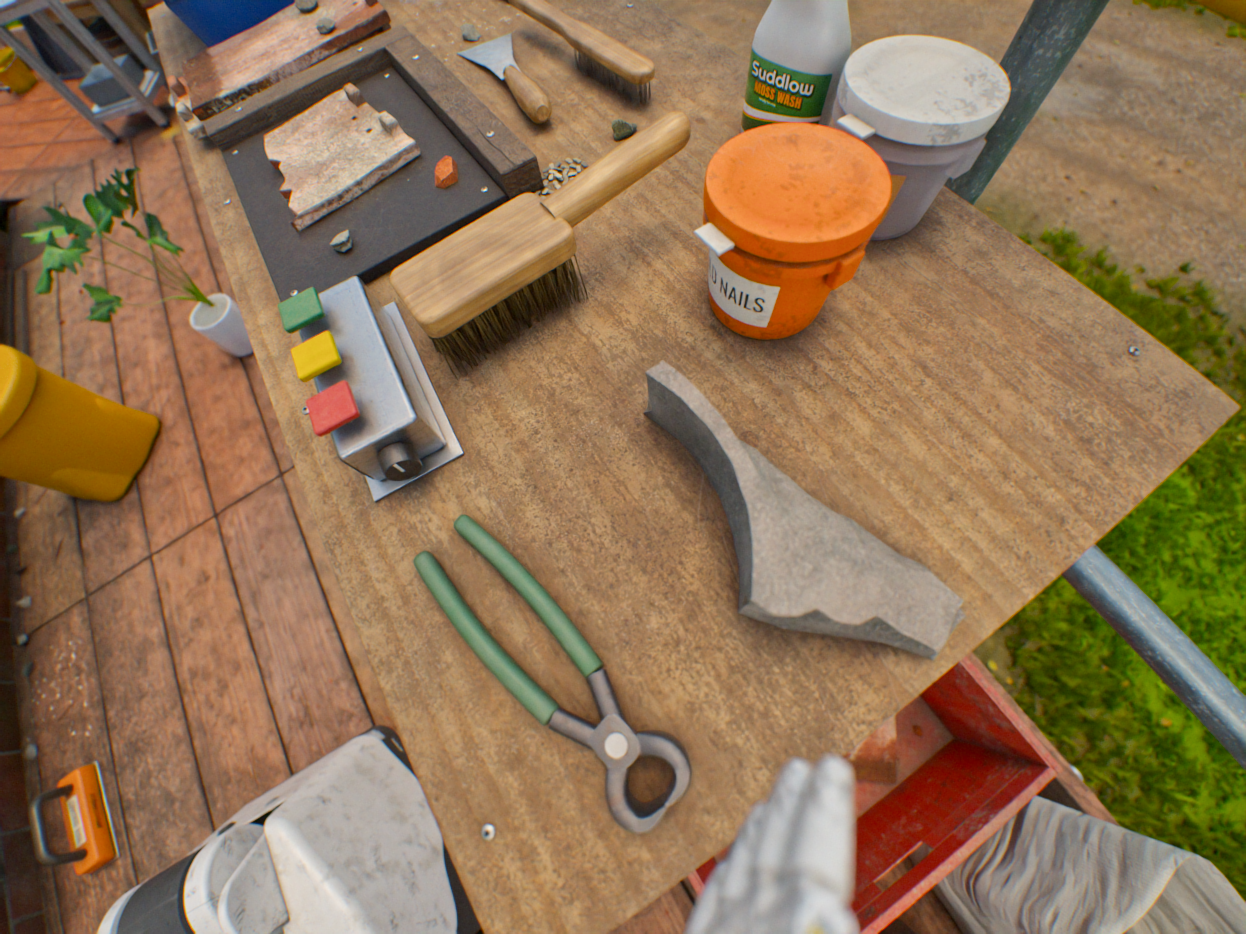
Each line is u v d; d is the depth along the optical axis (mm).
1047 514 271
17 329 1694
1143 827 2649
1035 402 298
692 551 286
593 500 304
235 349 1479
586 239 392
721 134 426
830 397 314
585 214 322
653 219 393
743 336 340
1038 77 326
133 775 1062
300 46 503
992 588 260
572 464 315
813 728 244
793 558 216
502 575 281
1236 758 415
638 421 322
